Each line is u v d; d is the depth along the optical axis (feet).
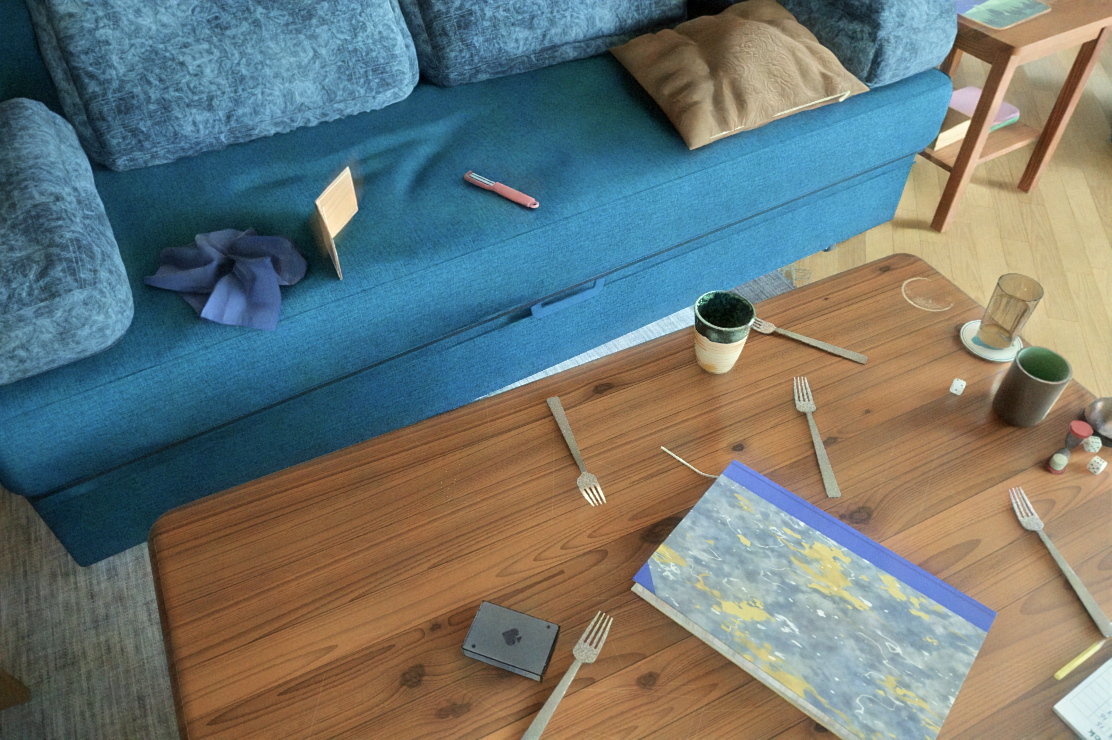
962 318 4.148
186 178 5.061
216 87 4.988
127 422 4.038
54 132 4.539
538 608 3.037
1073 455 3.532
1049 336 6.195
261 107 5.141
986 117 6.306
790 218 6.243
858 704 2.699
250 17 4.999
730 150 5.312
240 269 4.258
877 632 2.876
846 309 4.196
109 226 4.247
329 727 2.732
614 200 4.960
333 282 4.369
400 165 5.148
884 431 3.629
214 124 5.049
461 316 4.824
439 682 2.840
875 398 3.767
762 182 5.518
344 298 4.333
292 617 3.010
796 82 5.345
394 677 2.853
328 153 5.262
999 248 6.955
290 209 4.831
